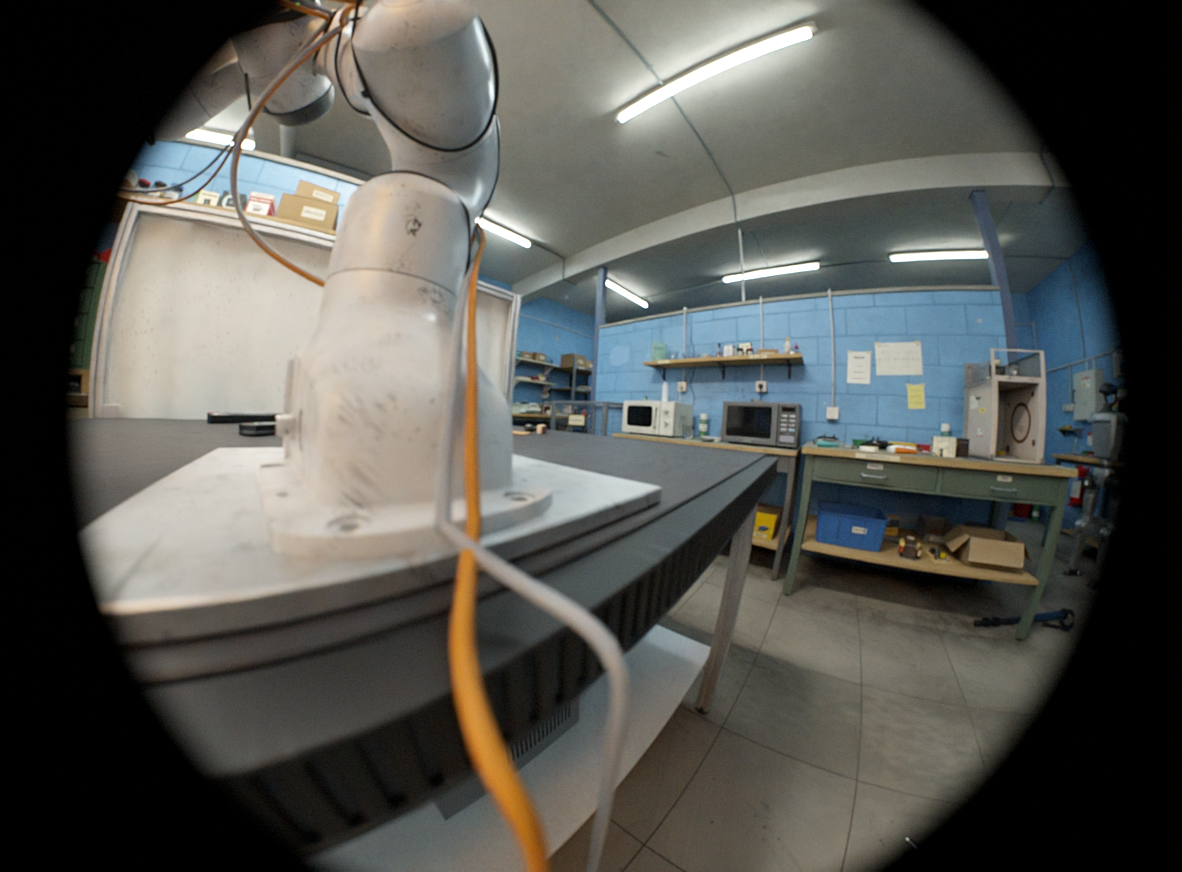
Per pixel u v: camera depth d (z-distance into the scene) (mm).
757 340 2011
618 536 161
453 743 53
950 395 1154
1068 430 1105
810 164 1483
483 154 219
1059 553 804
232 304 516
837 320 1623
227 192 557
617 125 1476
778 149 1441
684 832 318
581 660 99
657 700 529
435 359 142
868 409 1507
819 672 739
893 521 1233
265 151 943
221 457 156
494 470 146
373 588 75
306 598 59
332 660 51
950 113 635
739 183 1865
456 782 50
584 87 1193
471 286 199
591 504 172
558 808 280
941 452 864
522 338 4481
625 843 303
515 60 994
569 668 89
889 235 1908
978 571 688
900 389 1368
